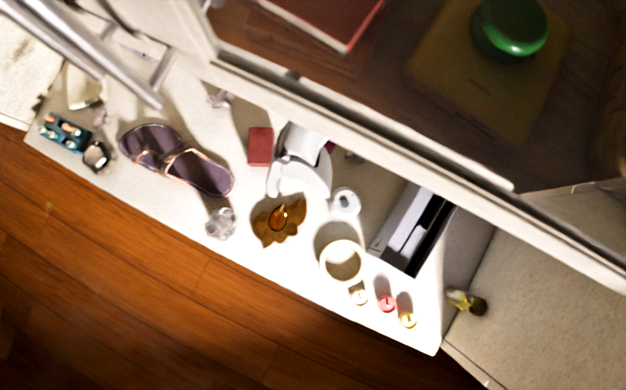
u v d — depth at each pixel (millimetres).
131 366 1690
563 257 314
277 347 1707
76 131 849
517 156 321
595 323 446
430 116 323
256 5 283
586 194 319
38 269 1718
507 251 790
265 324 1714
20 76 792
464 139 322
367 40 296
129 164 898
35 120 904
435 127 322
